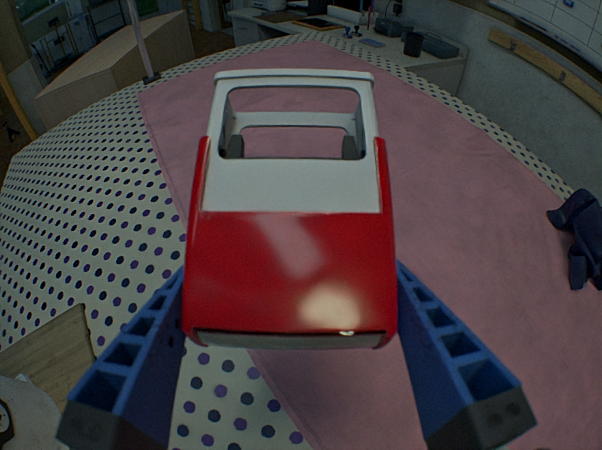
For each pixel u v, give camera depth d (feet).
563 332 0.895
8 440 0.343
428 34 3.791
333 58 2.502
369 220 0.311
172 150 1.636
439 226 1.272
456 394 0.169
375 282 0.295
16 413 0.461
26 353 0.804
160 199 1.393
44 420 0.575
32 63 3.084
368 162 0.337
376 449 0.733
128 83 2.931
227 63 2.484
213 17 11.550
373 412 0.814
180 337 0.284
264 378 0.895
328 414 0.818
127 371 0.184
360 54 2.615
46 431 0.546
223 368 0.914
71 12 12.507
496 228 1.263
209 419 0.798
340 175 0.332
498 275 1.104
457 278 1.108
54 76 12.696
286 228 0.307
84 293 1.059
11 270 1.098
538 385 0.778
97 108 2.167
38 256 1.167
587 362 0.774
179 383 0.869
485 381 0.191
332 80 0.367
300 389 0.872
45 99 2.471
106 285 1.091
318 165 0.334
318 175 0.331
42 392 0.701
